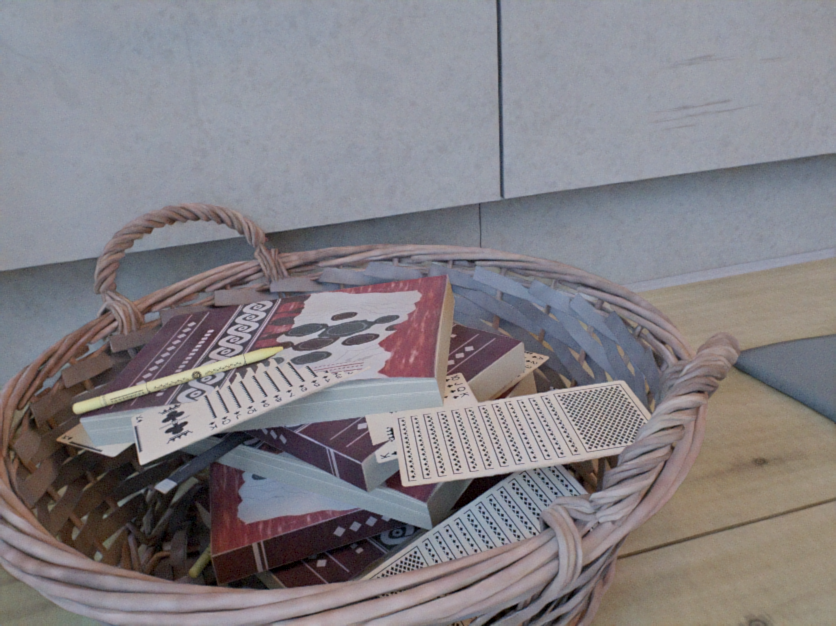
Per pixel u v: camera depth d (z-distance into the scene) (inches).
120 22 21.18
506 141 25.83
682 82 26.83
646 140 27.34
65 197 22.56
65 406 17.60
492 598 9.94
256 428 15.05
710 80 27.12
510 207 29.67
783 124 28.73
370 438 13.87
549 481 13.93
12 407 15.36
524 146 26.09
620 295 18.65
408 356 14.76
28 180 22.10
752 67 27.39
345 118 23.98
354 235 28.29
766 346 26.37
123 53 21.50
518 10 24.19
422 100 24.45
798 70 27.98
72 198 22.63
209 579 16.90
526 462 12.27
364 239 28.47
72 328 26.68
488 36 24.25
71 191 22.54
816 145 29.54
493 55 24.53
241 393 14.72
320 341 16.30
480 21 23.99
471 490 15.79
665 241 32.38
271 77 22.88
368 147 24.56
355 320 17.03
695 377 10.96
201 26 21.79
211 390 15.19
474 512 14.06
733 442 21.84
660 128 27.31
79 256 23.34
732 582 16.81
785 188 33.07
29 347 26.52
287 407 14.74
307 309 18.35
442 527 14.08
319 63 23.11
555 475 13.98
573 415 13.39
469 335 16.94
